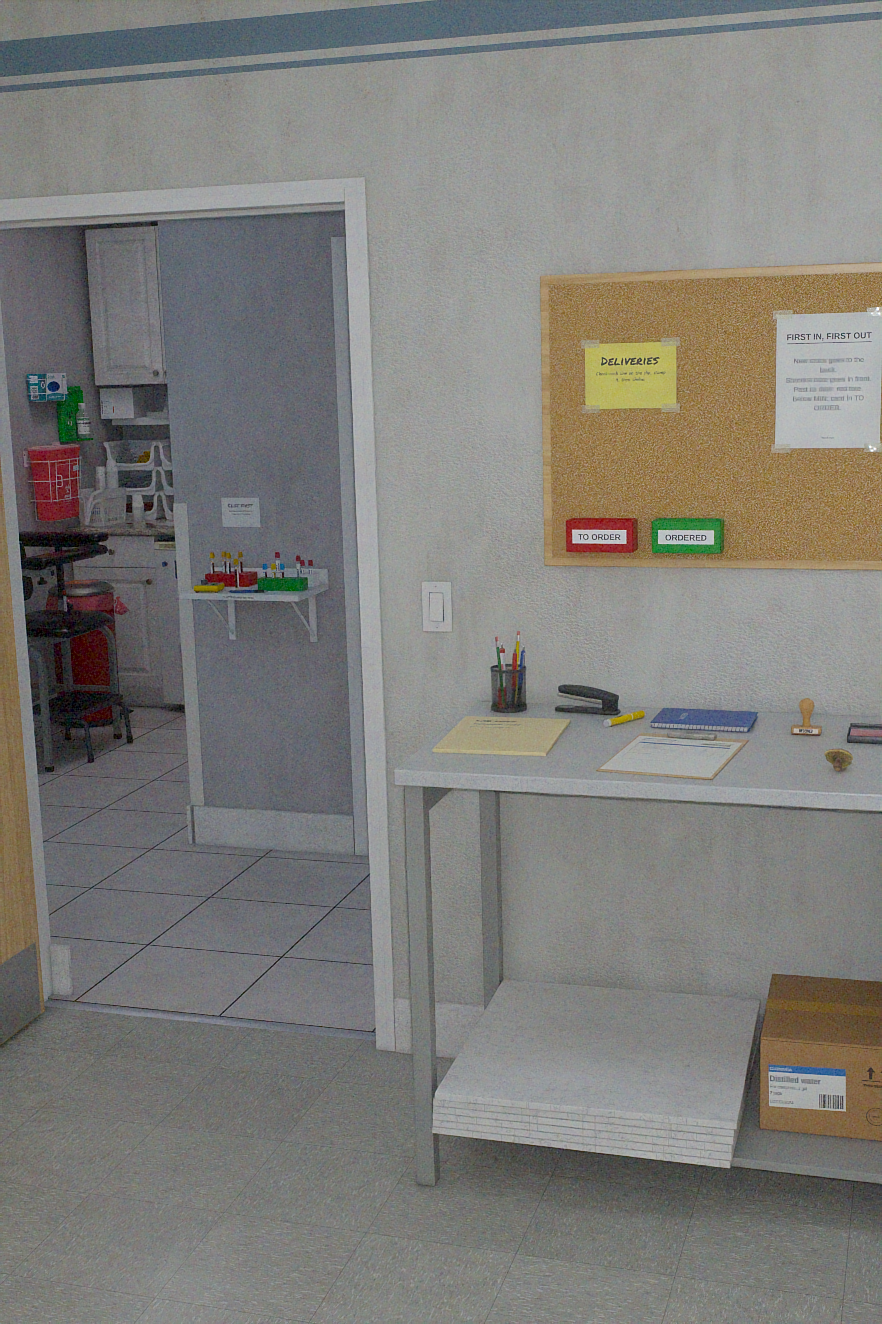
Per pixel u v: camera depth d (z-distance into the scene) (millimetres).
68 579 7825
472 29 3403
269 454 5302
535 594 3604
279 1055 3914
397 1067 3831
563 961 3756
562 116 3384
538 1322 2805
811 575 3419
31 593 7142
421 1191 3257
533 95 3393
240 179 3617
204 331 5285
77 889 5197
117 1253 3058
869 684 3427
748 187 3304
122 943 4701
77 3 3648
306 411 5236
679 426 3423
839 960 3563
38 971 4156
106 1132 3543
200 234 5224
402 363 3590
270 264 5175
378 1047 3929
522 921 3767
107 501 7834
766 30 3235
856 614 3407
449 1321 2815
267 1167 3371
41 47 3694
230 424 5322
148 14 3604
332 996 4269
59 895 5143
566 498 3525
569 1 3335
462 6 3400
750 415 3376
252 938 4714
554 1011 3557
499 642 3650
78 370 7856
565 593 3583
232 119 3595
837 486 3352
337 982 4364
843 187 3250
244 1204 3225
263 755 5523
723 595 3481
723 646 3503
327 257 5115
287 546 5347
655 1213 3150
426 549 3658
